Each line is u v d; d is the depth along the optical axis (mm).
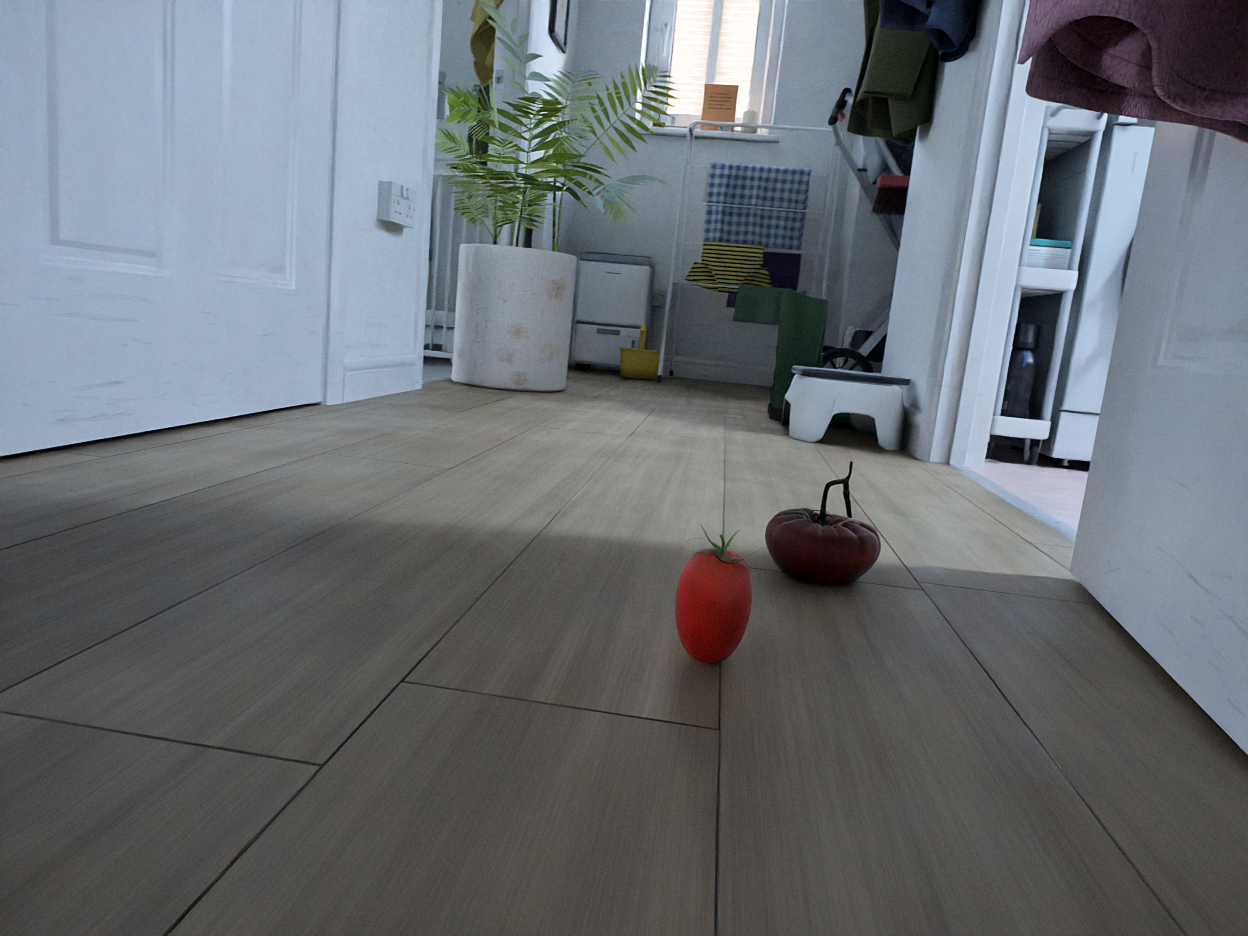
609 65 3626
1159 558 652
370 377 1880
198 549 706
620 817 381
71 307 1022
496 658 542
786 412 2137
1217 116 528
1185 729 534
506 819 372
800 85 3532
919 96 2033
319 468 1078
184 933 290
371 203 1816
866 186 3125
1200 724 543
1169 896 362
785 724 488
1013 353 1811
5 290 926
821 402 1827
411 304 2110
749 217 3296
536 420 1770
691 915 322
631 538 876
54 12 954
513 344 2356
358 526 823
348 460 1149
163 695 453
